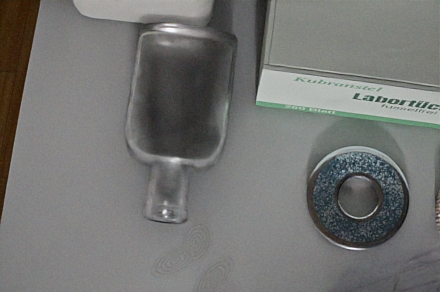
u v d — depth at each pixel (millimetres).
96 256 355
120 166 363
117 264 354
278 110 369
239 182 362
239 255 356
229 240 357
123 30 376
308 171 364
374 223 356
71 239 356
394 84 321
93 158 364
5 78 1141
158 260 355
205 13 356
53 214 358
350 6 327
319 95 344
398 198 358
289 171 364
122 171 363
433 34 325
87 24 377
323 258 356
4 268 353
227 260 355
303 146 366
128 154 364
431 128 369
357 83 323
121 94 370
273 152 365
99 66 372
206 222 358
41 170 362
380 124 369
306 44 323
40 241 355
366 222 356
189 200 360
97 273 353
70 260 354
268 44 323
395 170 361
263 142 366
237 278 353
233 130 367
